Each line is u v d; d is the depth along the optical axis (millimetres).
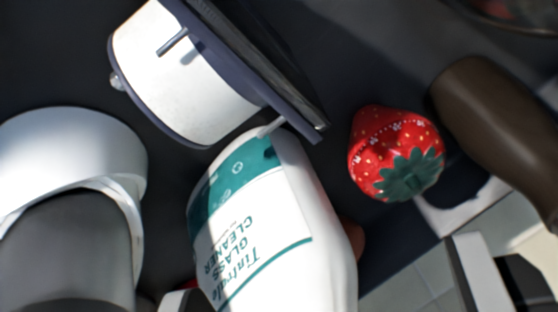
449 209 371
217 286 261
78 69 241
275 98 193
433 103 320
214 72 184
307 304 219
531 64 340
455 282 86
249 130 304
